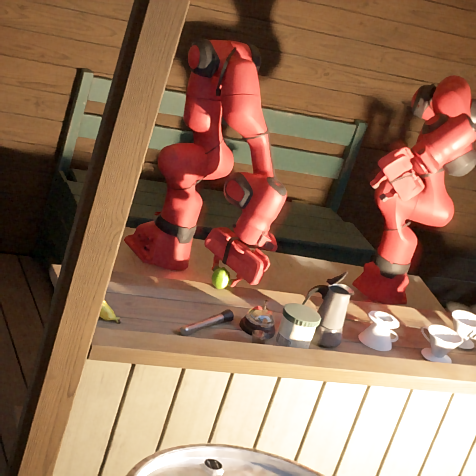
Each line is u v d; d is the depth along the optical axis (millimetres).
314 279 4236
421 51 5689
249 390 3221
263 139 3721
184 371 3136
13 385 4585
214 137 3870
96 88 5253
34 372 3045
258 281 3658
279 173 5749
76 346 2965
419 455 3501
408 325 3878
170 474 2833
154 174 5560
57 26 5128
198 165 3850
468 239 6243
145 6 2648
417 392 3395
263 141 3724
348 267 4414
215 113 3843
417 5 5580
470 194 6124
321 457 3395
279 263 4270
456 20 5673
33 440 3047
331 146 5769
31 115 5265
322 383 3302
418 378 3327
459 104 3792
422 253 6195
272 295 3786
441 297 6355
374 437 3421
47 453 3076
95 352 2988
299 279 4200
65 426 3057
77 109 5254
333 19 5487
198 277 3987
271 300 3753
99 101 5283
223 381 3184
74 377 3001
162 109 5386
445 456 3532
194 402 3186
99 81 5243
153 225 3994
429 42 5681
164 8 2658
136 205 5192
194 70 3725
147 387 3122
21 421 3094
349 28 5530
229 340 3448
